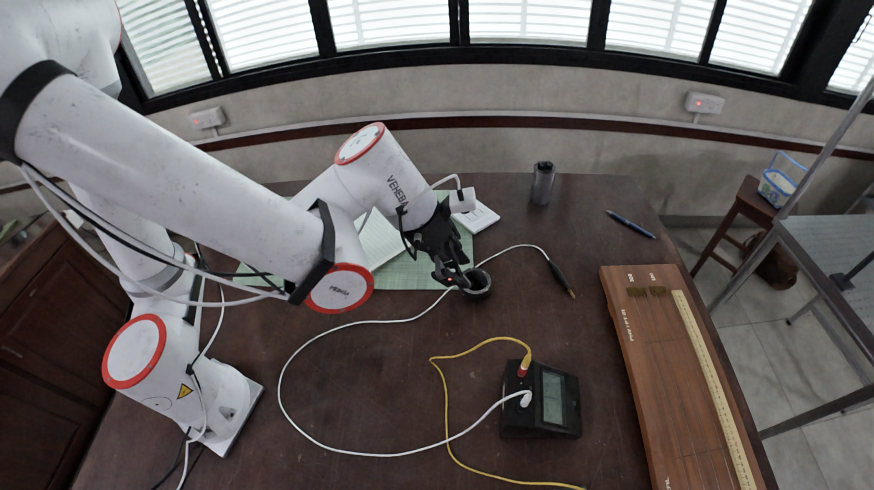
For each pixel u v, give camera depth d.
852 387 0.999
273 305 0.648
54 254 1.035
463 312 0.613
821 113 1.192
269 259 0.292
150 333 0.349
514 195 0.842
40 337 0.933
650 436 0.389
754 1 1.609
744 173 1.567
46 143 0.142
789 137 1.326
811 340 1.222
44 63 0.135
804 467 0.844
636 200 0.803
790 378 1.118
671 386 0.435
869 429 0.852
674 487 0.331
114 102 0.180
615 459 0.400
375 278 0.681
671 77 1.250
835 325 1.245
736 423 0.370
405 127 1.576
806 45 1.017
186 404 0.371
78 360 1.104
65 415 0.987
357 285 0.353
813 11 0.904
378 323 0.608
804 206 1.674
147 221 0.354
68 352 1.058
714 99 1.240
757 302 1.451
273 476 0.413
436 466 0.426
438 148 1.669
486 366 0.534
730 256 1.709
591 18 1.144
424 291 0.653
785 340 1.259
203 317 0.631
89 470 0.382
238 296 0.669
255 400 0.494
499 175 0.908
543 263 0.680
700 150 1.510
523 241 0.728
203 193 0.232
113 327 1.337
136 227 0.338
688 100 1.293
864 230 0.696
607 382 0.488
